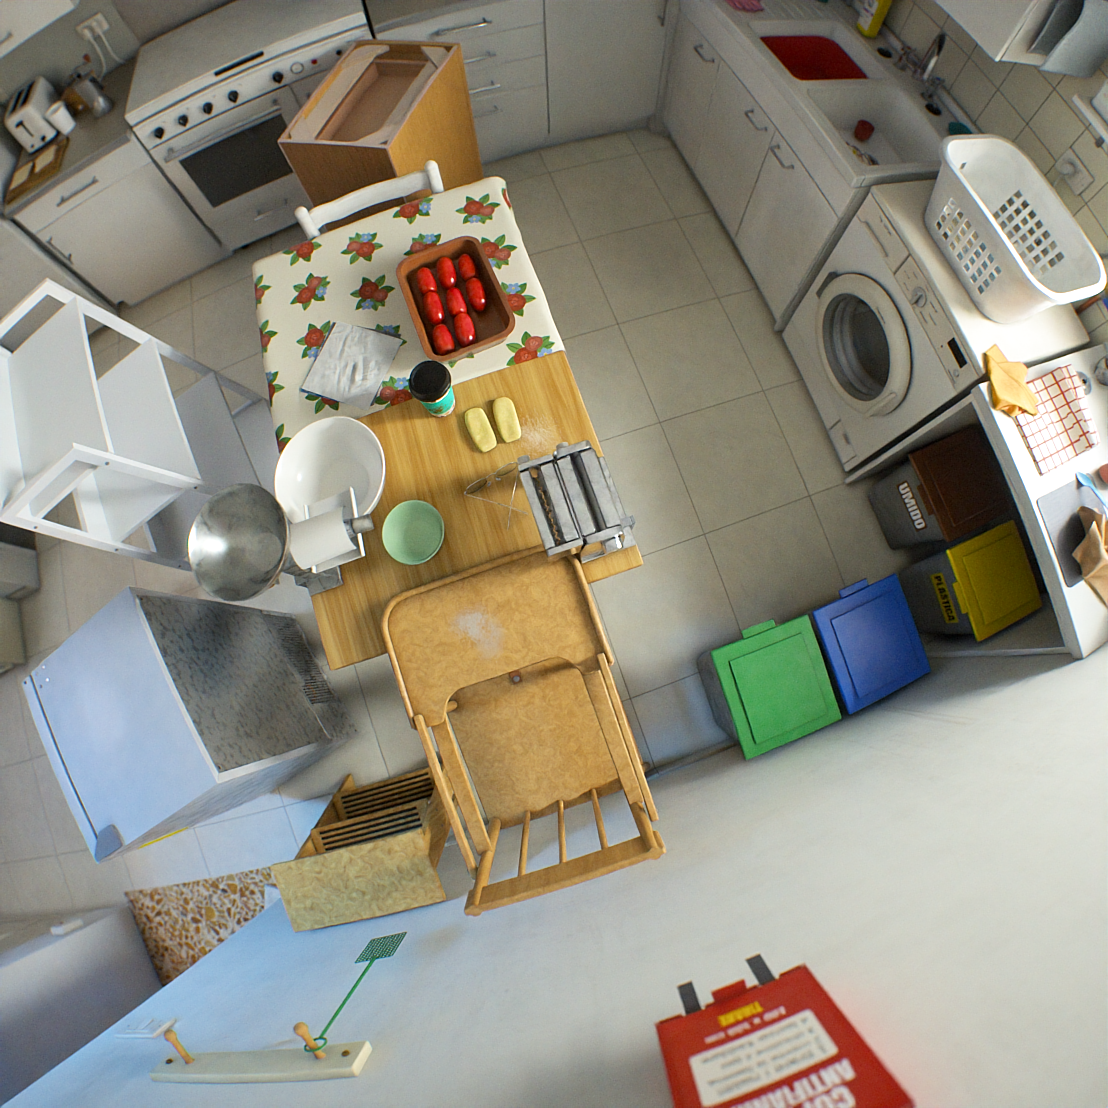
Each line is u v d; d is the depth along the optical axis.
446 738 1.100
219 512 0.871
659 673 1.866
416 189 1.373
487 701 1.284
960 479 1.598
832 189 1.408
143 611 1.057
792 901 0.726
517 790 1.245
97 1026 1.180
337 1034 0.666
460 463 1.213
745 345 2.100
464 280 1.274
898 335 1.400
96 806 0.949
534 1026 0.613
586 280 2.146
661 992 0.616
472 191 1.355
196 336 2.100
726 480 1.995
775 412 2.048
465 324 1.224
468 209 1.346
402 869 1.172
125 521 1.199
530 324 1.276
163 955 1.607
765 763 1.446
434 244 1.324
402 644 1.120
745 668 1.486
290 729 1.389
